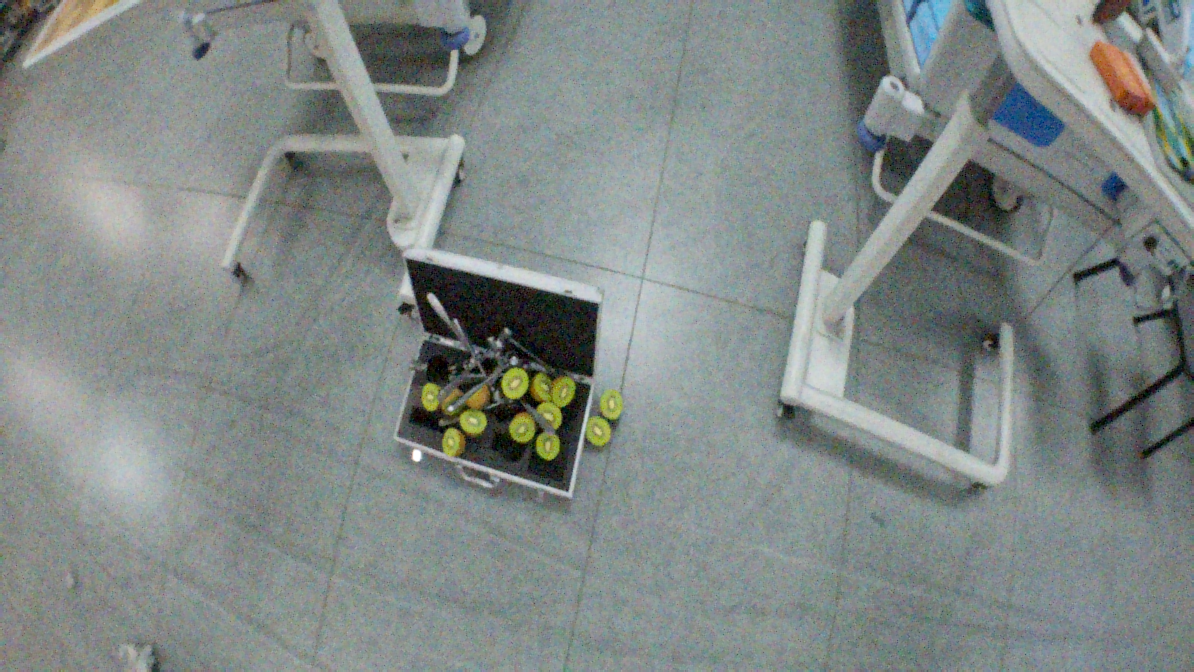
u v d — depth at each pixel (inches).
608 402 44.33
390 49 60.78
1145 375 45.94
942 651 37.91
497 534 42.36
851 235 51.32
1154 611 35.20
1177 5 32.02
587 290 37.71
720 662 38.93
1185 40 32.47
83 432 43.99
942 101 30.74
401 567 41.30
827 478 43.55
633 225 51.37
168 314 49.08
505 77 58.11
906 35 34.32
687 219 51.61
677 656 39.19
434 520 42.64
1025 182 32.78
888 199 48.18
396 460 44.21
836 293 40.95
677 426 45.19
